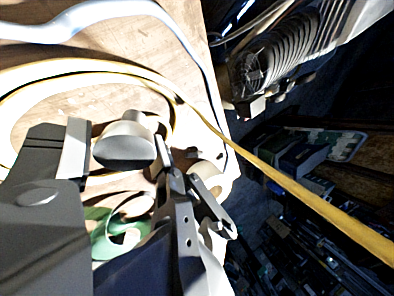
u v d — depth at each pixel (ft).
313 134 4.619
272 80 1.266
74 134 0.176
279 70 1.217
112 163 0.205
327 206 0.325
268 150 4.353
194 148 1.177
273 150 4.239
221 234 0.257
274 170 0.454
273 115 5.931
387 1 1.111
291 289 14.989
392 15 6.028
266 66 1.142
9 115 0.626
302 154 3.847
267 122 5.983
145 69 0.719
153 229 0.223
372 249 0.280
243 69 1.303
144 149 0.212
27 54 0.602
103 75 0.656
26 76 0.594
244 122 5.246
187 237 0.167
